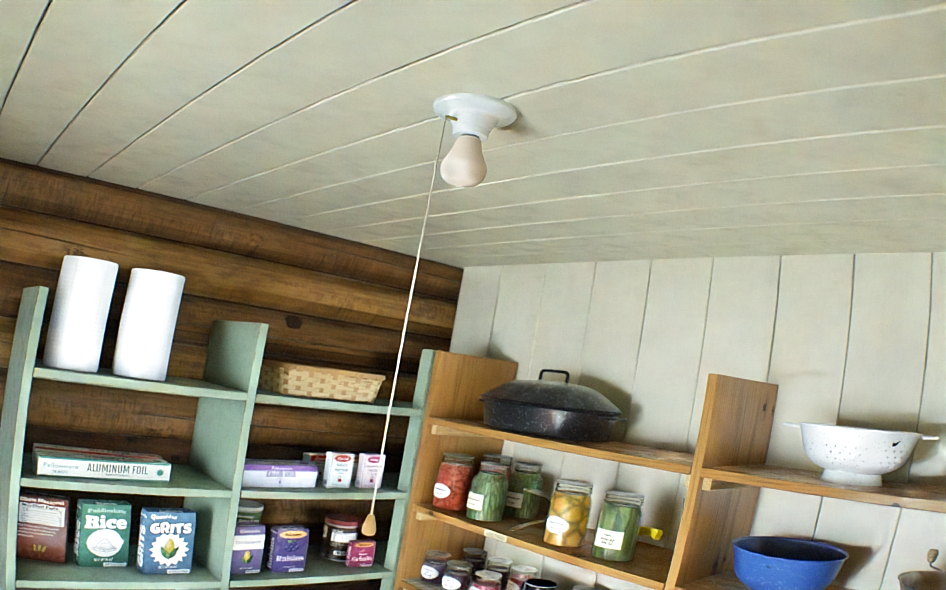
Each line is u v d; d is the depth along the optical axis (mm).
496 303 2238
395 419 2239
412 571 1868
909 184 927
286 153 1266
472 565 1776
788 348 1494
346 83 899
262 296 1936
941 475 1164
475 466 2007
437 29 715
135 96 1002
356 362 2165
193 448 1772
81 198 1588
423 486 1887
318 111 1021
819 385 1419
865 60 606
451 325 2365
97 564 1429
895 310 1318
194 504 1711
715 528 1336
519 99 888
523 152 1107
